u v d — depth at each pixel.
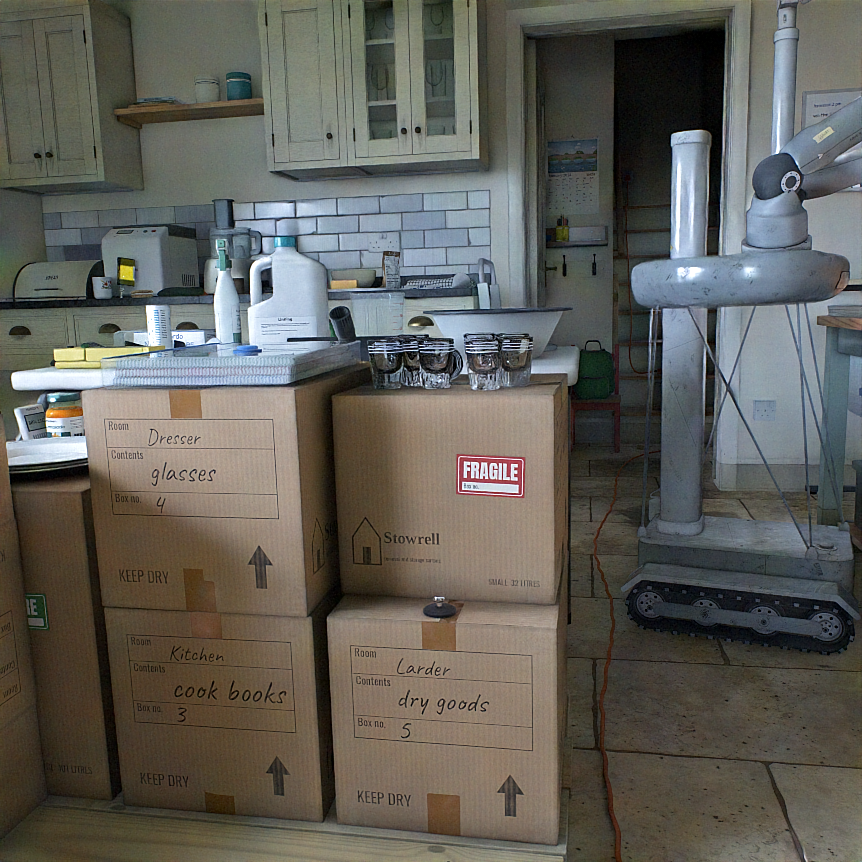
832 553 2.016
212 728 1.234
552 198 4.686
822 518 2.802
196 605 1.201
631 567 2.623
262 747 1.224
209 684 1.223
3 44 3.536
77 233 3.959
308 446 1.169
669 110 6.877
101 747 1.284
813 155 1.809
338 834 1.209
